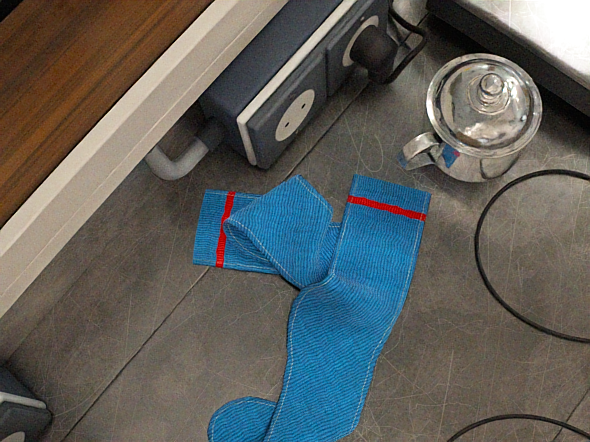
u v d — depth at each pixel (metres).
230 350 0.617
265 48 0.600
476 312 0.616
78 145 0.506
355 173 0.659
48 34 0.534
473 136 0.570
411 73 0.687
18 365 0.622
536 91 0.590
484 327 0.612
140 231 0.653
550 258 0.627
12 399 0.541
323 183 0.658
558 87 0.647
